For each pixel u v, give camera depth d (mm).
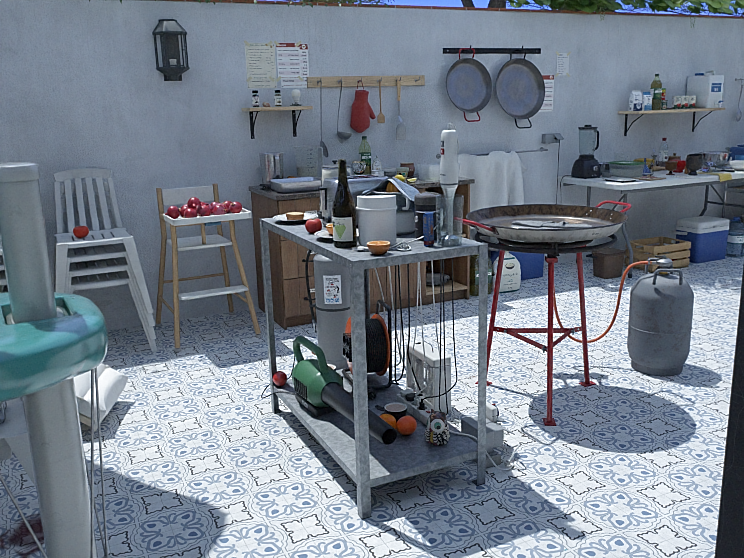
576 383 3524
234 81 4597
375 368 3162
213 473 2761
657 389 3425
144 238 4558
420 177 5013
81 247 4202
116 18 4229
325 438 2715
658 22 5989
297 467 2790
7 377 1313
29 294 1495
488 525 2375
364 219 2389
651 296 3495
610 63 5862
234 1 4500
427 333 4342
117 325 4597
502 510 2459
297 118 4743
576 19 5630
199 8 4416
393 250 2362
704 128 6468
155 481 2715
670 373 3578
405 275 4762
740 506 684
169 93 4443
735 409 675
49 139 4209
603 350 3967
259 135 4739
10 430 2168
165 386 3635
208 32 4468
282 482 2682
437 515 2440
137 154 4436
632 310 3608
